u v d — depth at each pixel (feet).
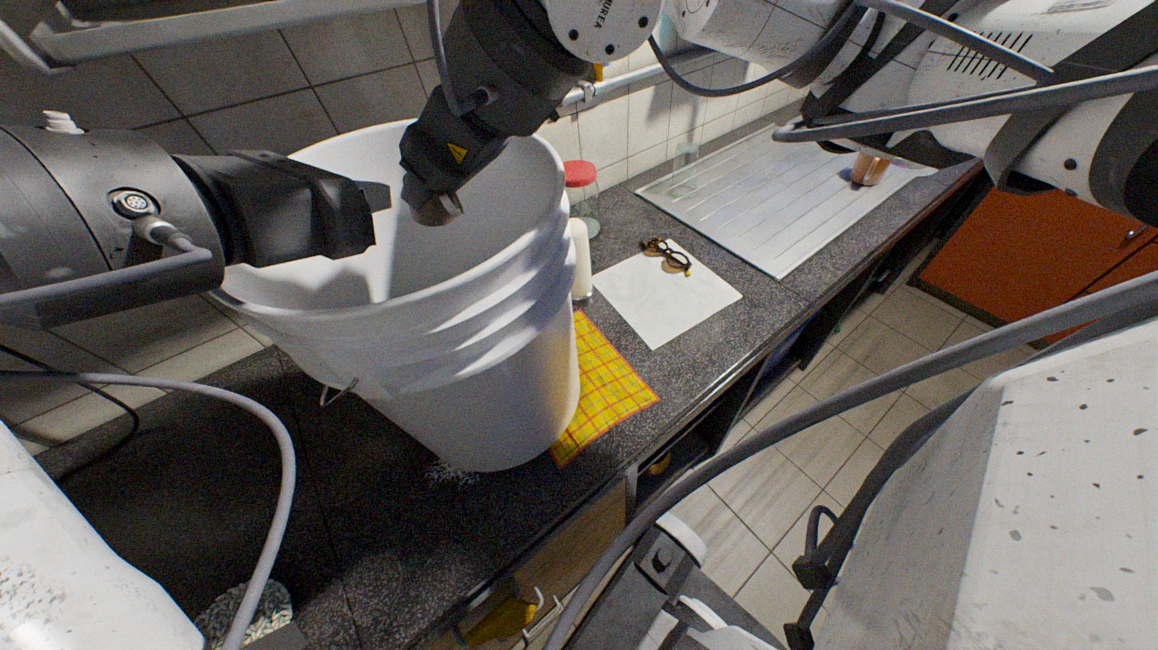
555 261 1.132
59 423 1.859
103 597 0.462
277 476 1.767
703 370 2.066
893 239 2.885
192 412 1.999
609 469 1.739
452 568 1.508
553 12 0.650
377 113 1.930
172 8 1.225
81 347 1.745
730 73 3.412
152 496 1.726
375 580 1.491
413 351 0.930
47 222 0.501
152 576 1.523
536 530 1.586
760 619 3.525
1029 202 4.566
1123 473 0.183
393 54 1.831
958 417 0.327
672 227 2.901
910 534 0.303
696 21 0.828
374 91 1.869
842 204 3.012
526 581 2.217
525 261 0.964
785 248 2.678
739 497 4.214
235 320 2.077
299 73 1.665
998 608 0.176
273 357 2.217
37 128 0.540
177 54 1.429
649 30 0.700
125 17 1.157
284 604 1.410
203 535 1.615
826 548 0.504
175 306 1.875
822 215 2.926
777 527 4.009
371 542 1.577
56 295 0.481
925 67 0.837
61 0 1.119
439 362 0.993
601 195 3.220
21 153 0.499
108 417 1.972
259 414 0.698
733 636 1.344
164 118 1.500
